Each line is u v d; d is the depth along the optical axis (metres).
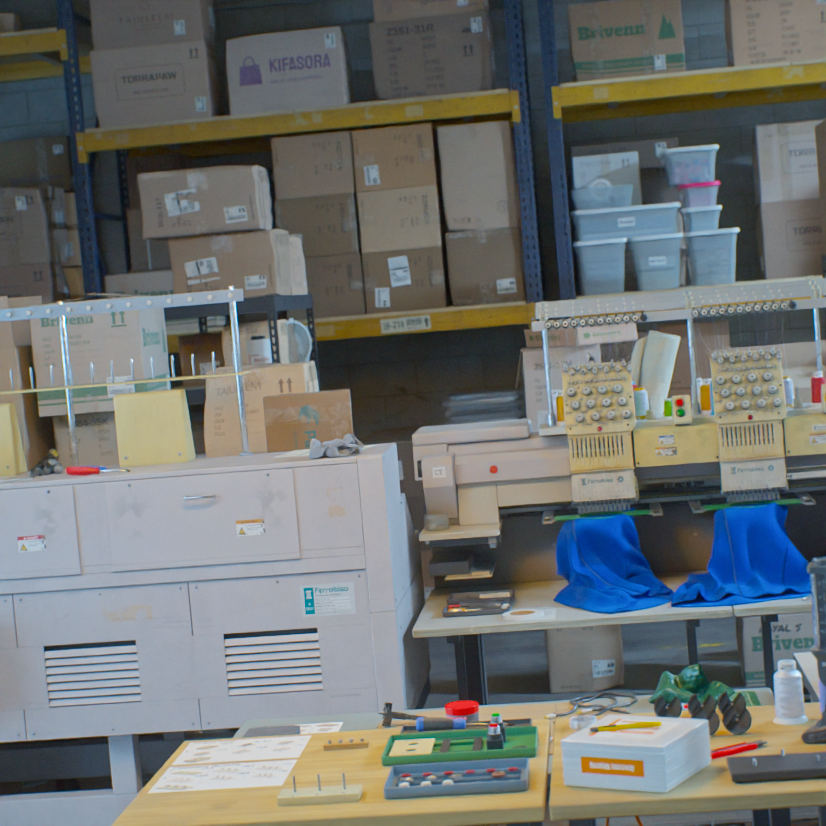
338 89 10.077
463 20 9.981
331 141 10.025
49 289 10.263
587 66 9.970
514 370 11.195
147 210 8.621
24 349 7.063
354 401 11.301
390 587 5.761
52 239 10.341
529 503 6.386
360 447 5.806
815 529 6.544
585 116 10.852
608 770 3.294
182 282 8.691
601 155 10.166
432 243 10.010
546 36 9.849
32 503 5.848
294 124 10.011
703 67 10.958
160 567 5.818
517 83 9.882
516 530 6.646
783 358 8.200
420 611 6.528
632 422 6.244
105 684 5.885
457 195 9.990
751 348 8.212
